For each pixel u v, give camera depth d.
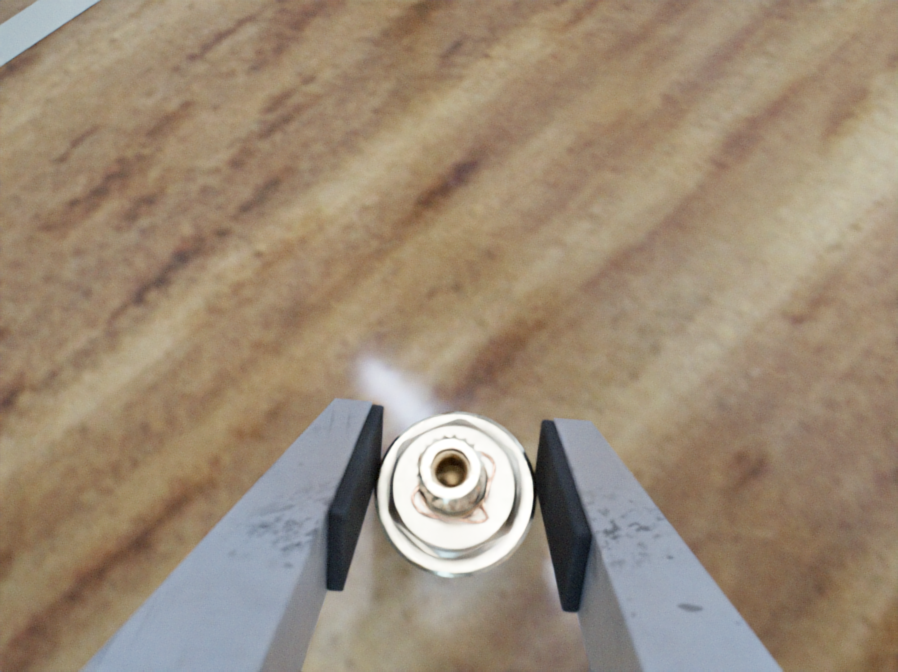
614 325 0.131
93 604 0.115
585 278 0.135
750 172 0.142
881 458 0.120
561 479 0.078
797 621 0.110
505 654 0.110
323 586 0.067
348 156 0.147
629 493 0.074
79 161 0.150
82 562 0.118
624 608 0.054
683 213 0.139
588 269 0.135
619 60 0.155
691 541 0.116
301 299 0.135
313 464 0.075
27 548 0.119
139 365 0.131
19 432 0.127
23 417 0.128
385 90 0.154
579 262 0.136
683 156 0.144
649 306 0.132
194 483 0.123
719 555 0.115
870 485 0.118
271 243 0.140
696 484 0.119
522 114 0.150
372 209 0.142
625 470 0.081
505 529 0.081
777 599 0.112
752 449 0.121
